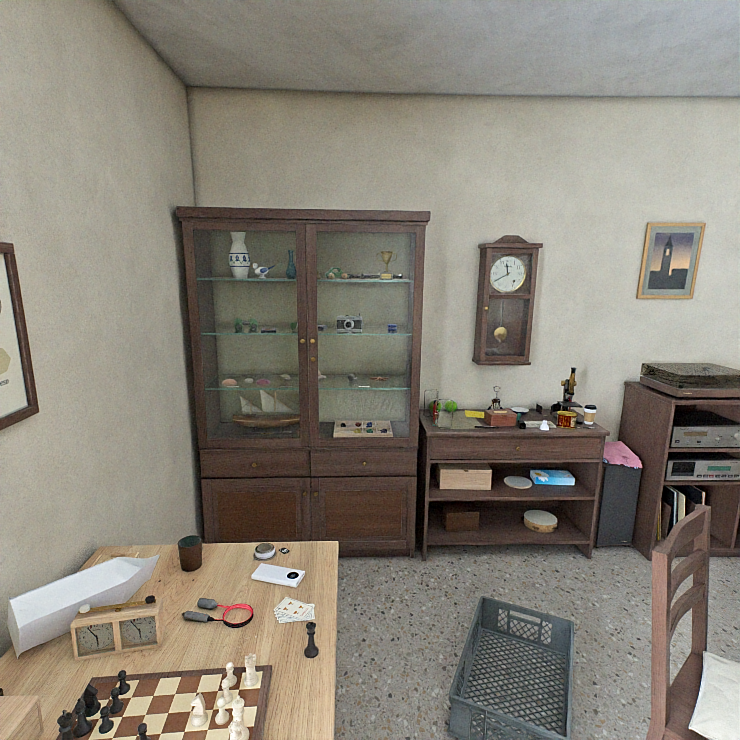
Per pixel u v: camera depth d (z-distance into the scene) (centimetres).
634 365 311.9
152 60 218.9
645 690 202.7
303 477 273.4
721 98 278.8
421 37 205.6
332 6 182.5
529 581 269.8
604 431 271.6
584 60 228.2
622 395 316.1
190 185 269.6
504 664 213.3
